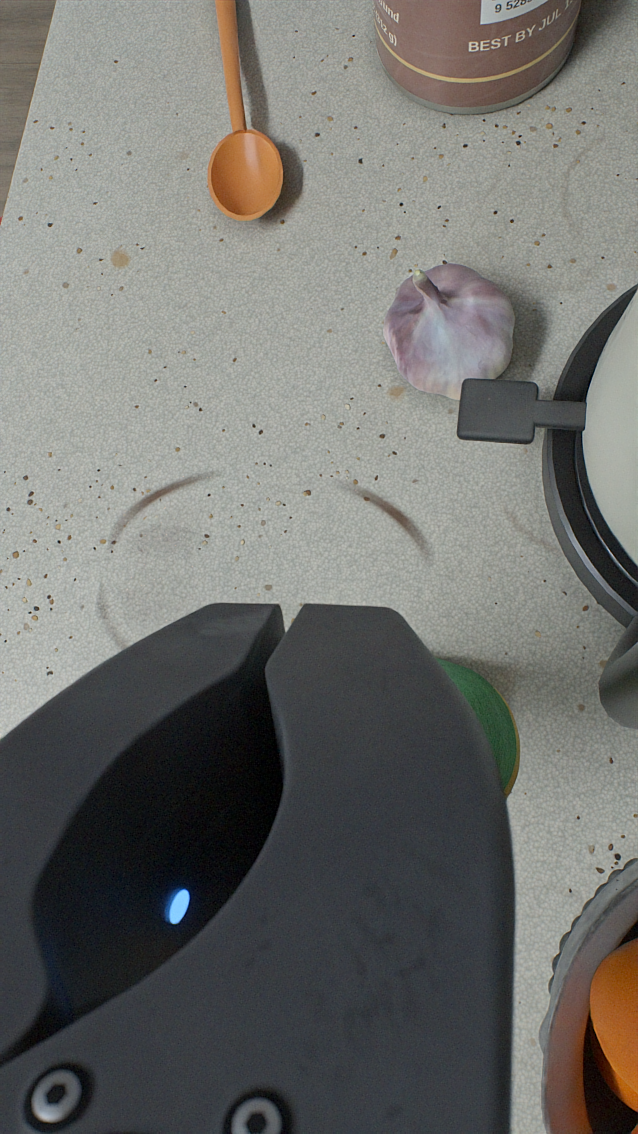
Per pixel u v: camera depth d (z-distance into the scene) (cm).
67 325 41.2
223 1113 6.4
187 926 12.2
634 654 21.4
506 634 34.8
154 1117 6.4
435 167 40.7
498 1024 6.9
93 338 40.9
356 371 38.6
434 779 9.2
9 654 37.4
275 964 7.4
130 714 10.8
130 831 10.5
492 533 35.9
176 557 37.5
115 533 38.2
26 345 41.3
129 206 42.5
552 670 34.2
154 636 13.1
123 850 10.4
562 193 39.5
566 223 39.1
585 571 33.4
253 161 41.5
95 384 40.2
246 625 13.3
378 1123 6.3
